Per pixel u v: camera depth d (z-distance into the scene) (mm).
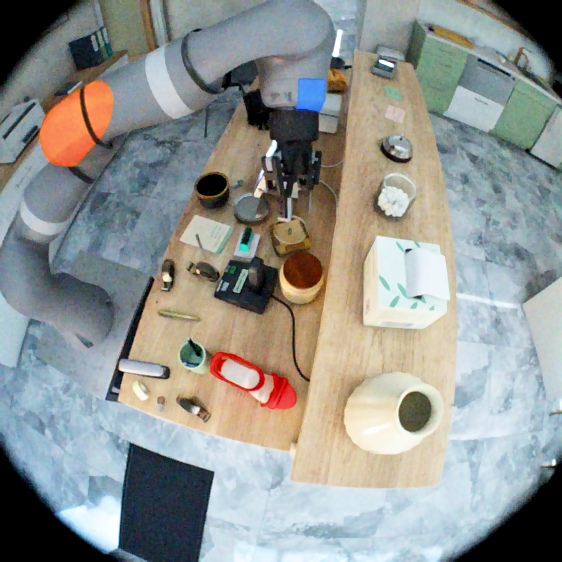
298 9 282
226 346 816
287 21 288
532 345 1536
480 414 1357
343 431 422
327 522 1114
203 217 998
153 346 804
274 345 822
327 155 1160
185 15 2474
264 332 838
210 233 969
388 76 895
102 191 2019
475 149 2406
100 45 1515
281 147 424
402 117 782
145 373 714
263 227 993
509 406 1359
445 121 2577
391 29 2320
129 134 2335
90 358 821
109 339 856
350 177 653
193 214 1013
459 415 1366
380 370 467
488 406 1375
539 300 1491
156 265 1745
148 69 342
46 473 1060
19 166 1168
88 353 828
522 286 1742
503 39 1842
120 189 2024
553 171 2465
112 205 1954
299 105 390
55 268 1709
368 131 737
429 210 622
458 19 1900
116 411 1337
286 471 1255
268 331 840
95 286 892
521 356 1506
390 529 1070
